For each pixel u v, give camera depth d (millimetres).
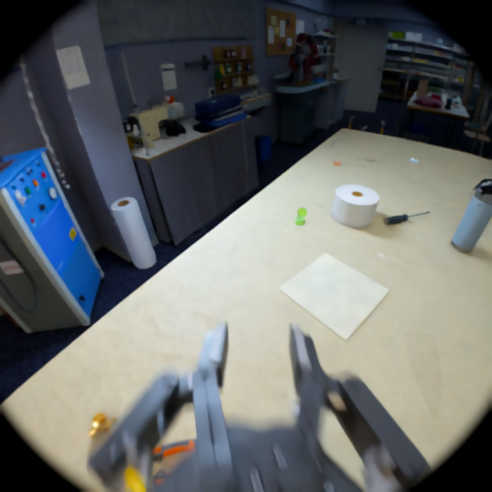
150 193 1936
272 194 1177
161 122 2232
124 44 1912
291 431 95
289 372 552
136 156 1783
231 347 604
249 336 625
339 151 1585
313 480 75
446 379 507
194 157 2066
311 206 1083
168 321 667
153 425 109
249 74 3126
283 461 82
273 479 82
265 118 3809
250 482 82
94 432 440
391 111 6188
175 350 602
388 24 6541
